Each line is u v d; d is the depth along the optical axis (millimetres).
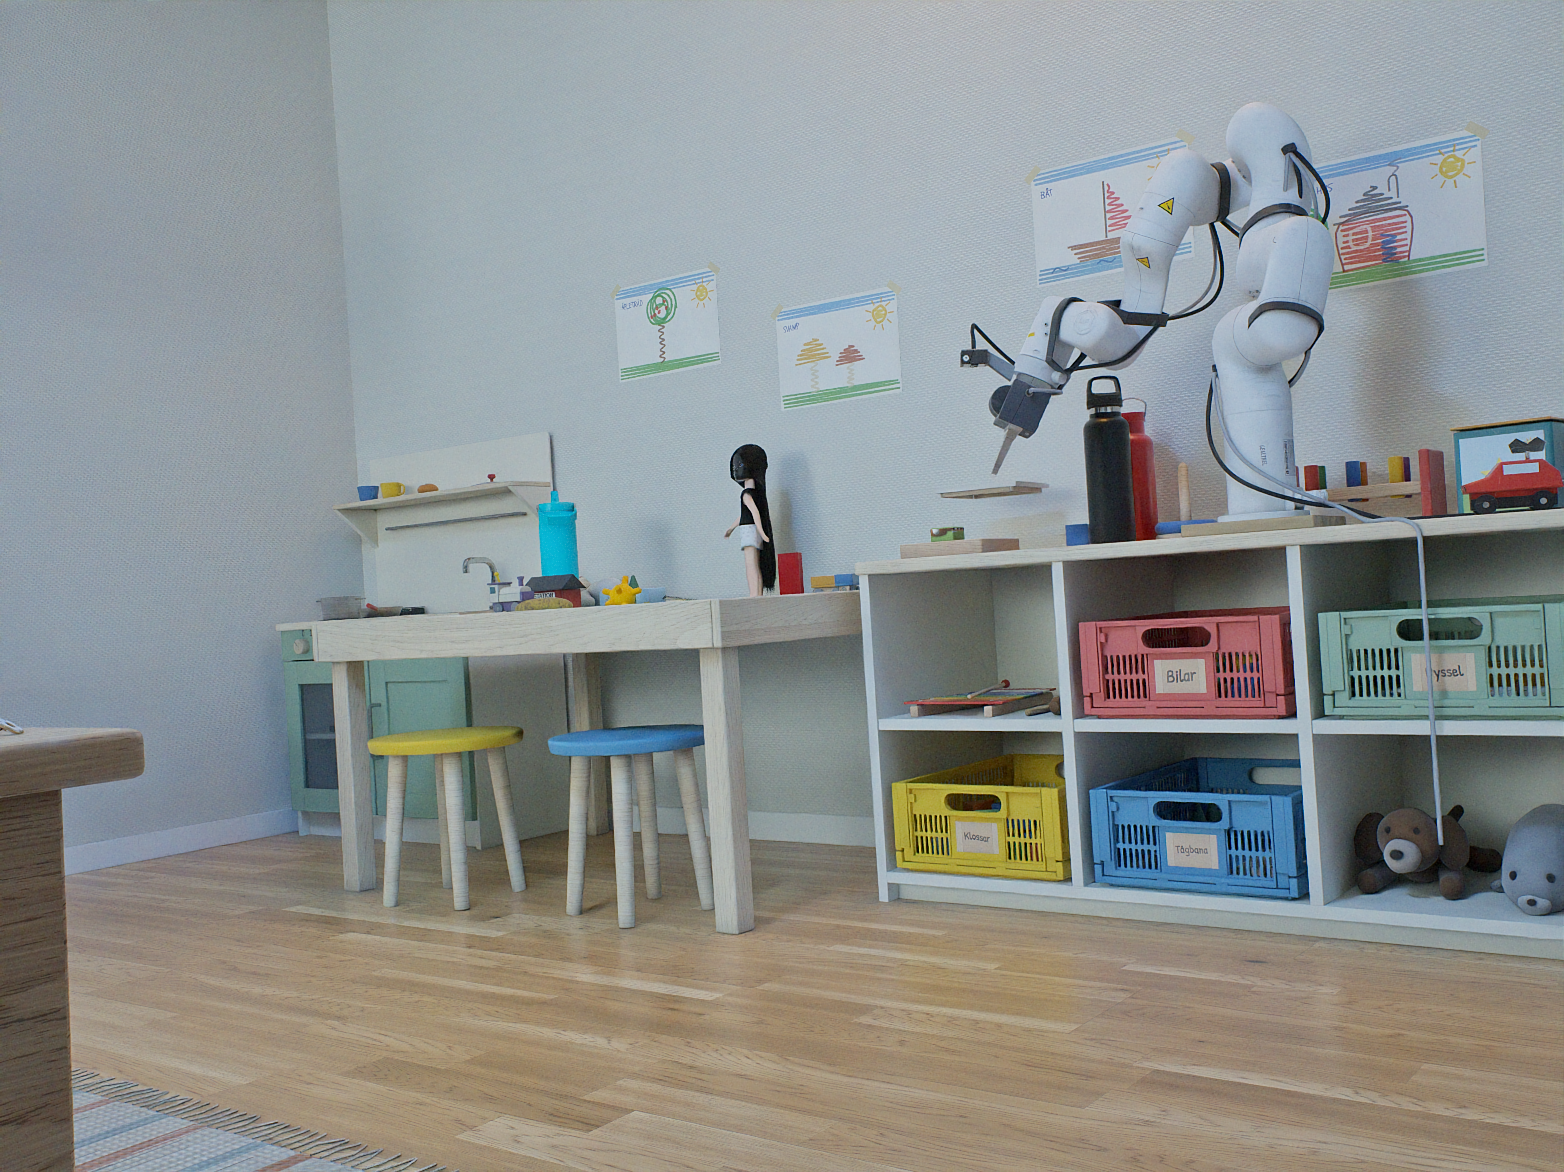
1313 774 2019
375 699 3430
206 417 3606
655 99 3271
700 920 2392
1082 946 2075
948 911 2346
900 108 2891
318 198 3897
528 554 3532
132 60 3511
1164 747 2495
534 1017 1886
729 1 3138
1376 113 2362
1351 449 2399
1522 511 2008
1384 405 2367
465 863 2602
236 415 3671
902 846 2429
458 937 2382
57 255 3342
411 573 3793
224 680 3606
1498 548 2254
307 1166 1407
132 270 3479
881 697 2460
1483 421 2281
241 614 3652
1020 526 2761
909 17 2873
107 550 3393
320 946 2383
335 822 3600
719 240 3175
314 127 3900
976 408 2810
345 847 2850
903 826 2427
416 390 3789
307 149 3879
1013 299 2756
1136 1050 1611
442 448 3736
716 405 3194
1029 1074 1554
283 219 3809
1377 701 1972
